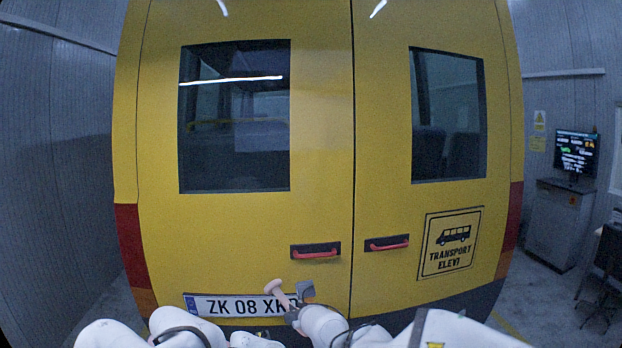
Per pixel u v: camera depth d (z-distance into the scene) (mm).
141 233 864
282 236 917
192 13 756
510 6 2855
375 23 836
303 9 798
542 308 1642
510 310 1761
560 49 2187
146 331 1650
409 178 944
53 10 1223
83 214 1910
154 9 736
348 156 898
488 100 954
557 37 2183
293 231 918
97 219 2134
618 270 958
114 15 2224
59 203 1577
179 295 922
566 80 2202
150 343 639
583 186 2002
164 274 900
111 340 265
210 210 873
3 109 898
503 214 1073
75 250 1710
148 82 779
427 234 995
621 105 1450
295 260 939
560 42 2157
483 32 905
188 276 909
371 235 962
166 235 873
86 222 1943
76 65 1741
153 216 857
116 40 2377
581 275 1860
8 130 977
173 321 359
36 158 1312
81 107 1902
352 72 853
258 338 577
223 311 936
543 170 2736
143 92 783
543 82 2591
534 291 1909
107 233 2285
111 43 2285
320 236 935
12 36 822
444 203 990
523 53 2849
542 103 2666
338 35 827
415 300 1062
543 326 1429
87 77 1946
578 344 1042
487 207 1041
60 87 1558
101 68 2171
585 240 1974
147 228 862
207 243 892
